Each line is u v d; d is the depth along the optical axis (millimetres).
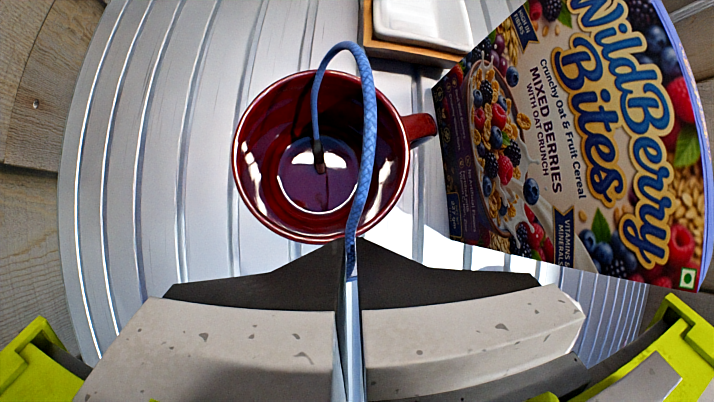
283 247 201
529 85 112
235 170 105
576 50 76
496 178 155
